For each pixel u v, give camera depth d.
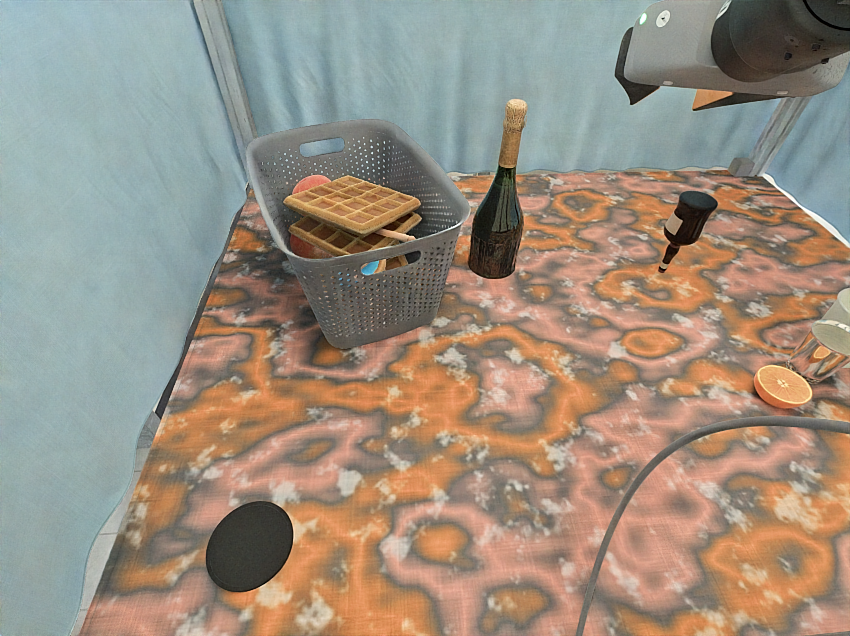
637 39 0.274
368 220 0.685
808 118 1.045
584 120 1.061
